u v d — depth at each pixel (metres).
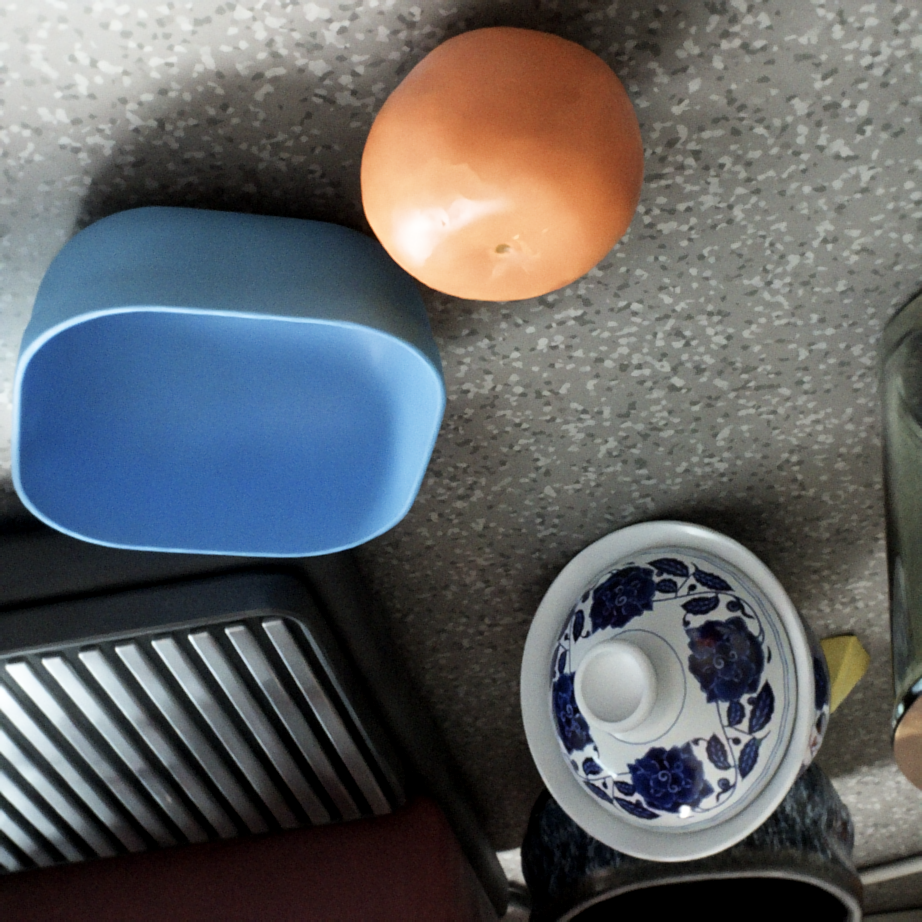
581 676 0.539
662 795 0.542
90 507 0.475
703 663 0.534
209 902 0.620
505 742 0.685
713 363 0.505
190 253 0.412
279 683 0.538
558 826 0.644
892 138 0.438
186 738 0.561
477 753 0.691
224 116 0.418
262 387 0.490
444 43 0.385
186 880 0.626
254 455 0.495
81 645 0.540
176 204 0.440
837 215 0.459
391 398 0.478
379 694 0.585
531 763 0.701
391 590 0.591
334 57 0.406
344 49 0.404
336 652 0.542
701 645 0.536
